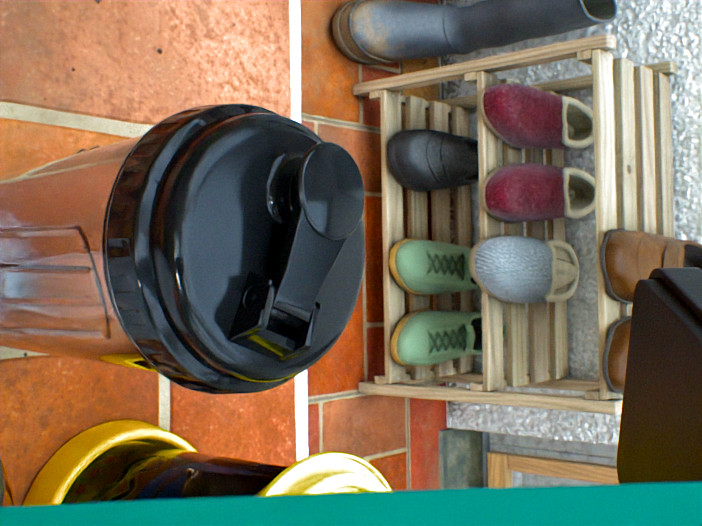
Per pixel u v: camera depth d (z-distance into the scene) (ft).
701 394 0.317
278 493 1.195
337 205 0.928
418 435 5.520
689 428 0.328
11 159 1.438
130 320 0.889
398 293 5.048
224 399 1.748
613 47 4.227
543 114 4.632
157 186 0.876
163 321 0.878
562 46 4.320
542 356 4.966
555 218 4.837
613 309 4.235
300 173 0.895
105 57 1.573
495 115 4.521
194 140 0.894
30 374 1.452
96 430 1.514
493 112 4.514
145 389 1.614
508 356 4.757
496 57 4.554
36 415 1.457
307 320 0.920
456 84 5.721
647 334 0.368
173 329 0.882
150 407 1.621
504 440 5.939
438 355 5.025
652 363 0.363
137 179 0.880
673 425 0.343
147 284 0.866
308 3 4.913
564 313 5.162
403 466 5.403
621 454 0.403
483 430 5.586
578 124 5.132
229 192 0.890
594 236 5.126
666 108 4.761
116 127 1.589
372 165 5.272
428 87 5.700
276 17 1.882
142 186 0.871
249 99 1.820
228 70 1.781
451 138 5.081
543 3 4.684
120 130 1.595
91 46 1.553
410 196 5.177
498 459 5.648
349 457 1.289
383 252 5.013
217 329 0.880
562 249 4.975
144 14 1.636
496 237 4.569
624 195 4.359
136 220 0.863
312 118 4.920
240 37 1.806
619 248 3.989
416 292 5.090
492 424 5.543
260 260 0.916
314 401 4.867
